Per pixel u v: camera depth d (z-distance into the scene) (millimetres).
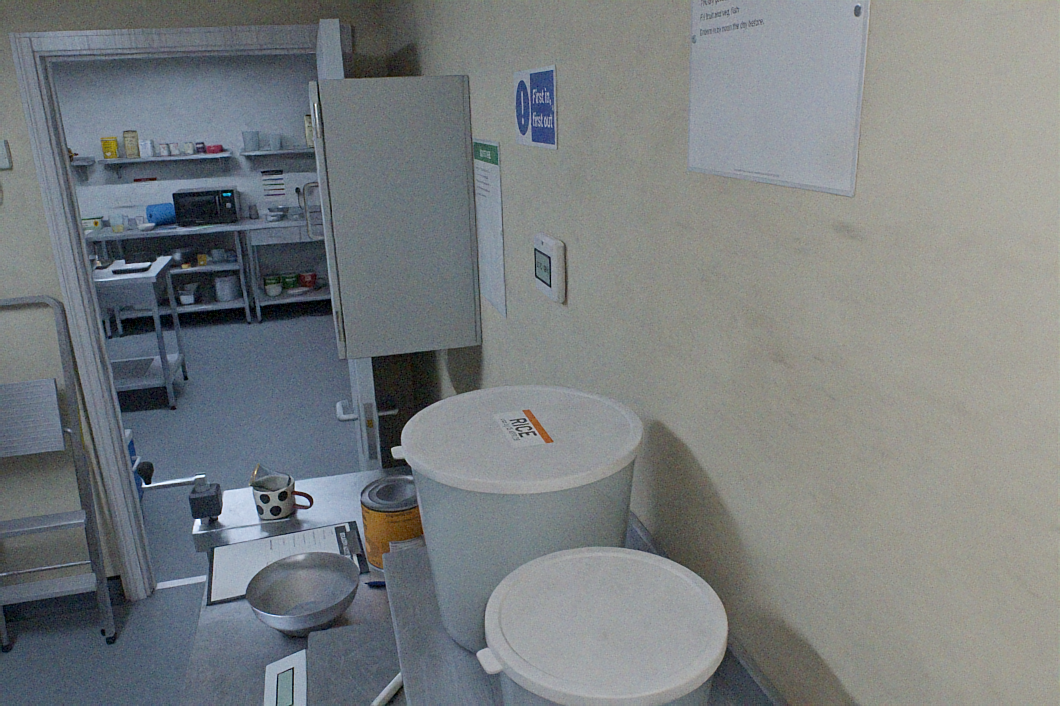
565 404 753
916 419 414
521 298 1229
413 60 2098
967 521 386
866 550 467
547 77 963
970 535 385
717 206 597
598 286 877
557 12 907
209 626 1474
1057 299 324
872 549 461
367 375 2107
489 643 501
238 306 6975
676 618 516
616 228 805
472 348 1708
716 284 612
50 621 2955
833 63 443
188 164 7087
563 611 527
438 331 1553
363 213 1449
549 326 1091
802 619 544
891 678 456
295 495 1971
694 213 634
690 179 634
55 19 2460
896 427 430
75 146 6804
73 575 2998
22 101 2480
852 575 483
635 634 502
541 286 1041
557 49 922
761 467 576
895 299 420
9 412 2659
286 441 4525
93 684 2615
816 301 489
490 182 1341
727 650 637
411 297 1519
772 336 542
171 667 2690
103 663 2717
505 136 1212
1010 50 331
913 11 382
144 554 3083
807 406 511
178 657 2740
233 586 1591
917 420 413
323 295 7169
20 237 2615
